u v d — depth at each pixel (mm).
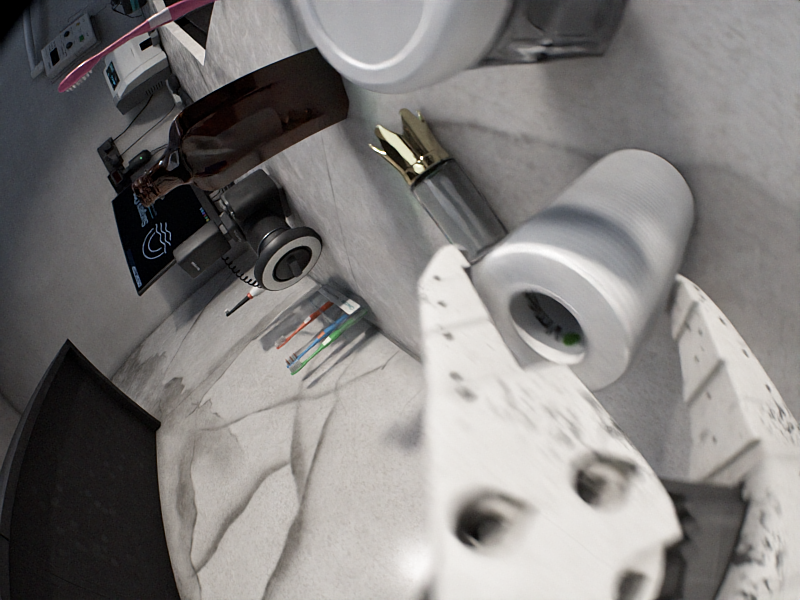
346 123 202
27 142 331
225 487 437
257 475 439
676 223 62
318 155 277
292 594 286
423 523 326
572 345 76
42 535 110
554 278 57
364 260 390
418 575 281
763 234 56
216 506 412
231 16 176
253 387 599
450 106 129
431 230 225
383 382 500
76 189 652
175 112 834
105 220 816
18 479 119
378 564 301
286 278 482
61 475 221
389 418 448
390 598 266
